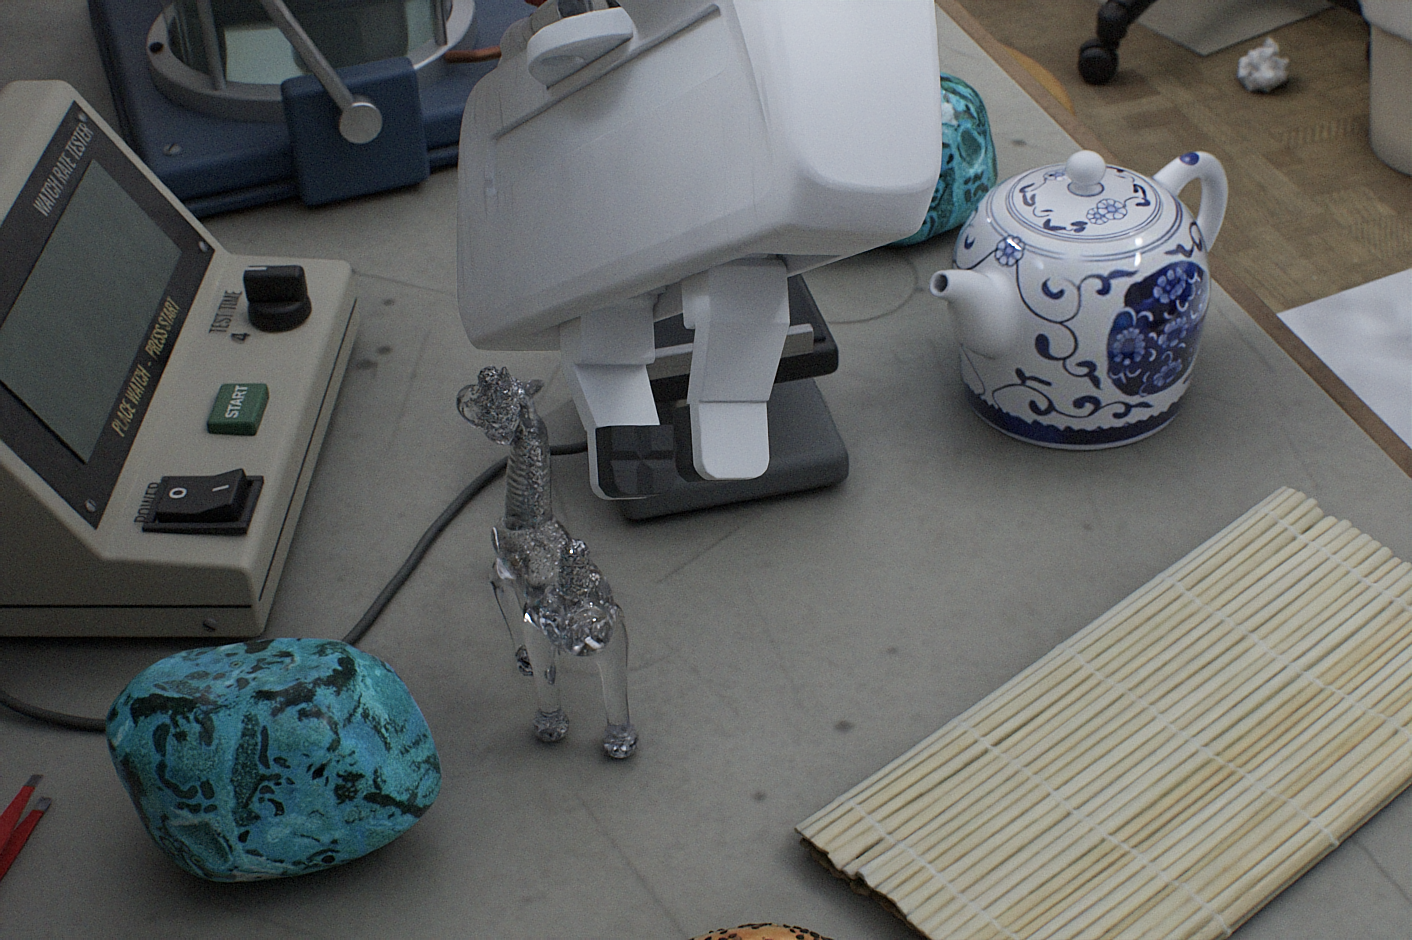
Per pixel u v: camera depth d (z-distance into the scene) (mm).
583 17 540
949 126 949
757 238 486
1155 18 3106
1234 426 864
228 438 820
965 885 670
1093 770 708
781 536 824
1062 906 661
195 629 781
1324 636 755
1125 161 2800
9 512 755
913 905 663
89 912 692
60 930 686
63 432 774
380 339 941
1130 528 817
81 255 830
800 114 468
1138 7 2935
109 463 790
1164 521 820
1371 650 749
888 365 908
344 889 695
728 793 720
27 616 782
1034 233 826
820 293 953
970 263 842
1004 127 1061
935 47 488
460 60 1058
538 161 594
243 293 897
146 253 866
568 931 677
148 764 661
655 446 577
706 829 708
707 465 527
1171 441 858
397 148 1020
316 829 672
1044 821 691
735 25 485
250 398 831
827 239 486
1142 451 854
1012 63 1112
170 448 815
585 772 731
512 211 604
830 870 689
